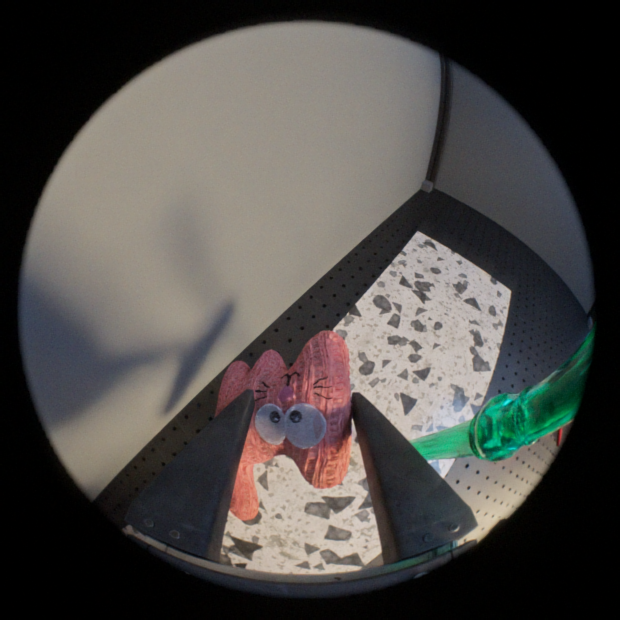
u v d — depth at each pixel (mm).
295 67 124
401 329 336
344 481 225
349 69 157
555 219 328
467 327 332
